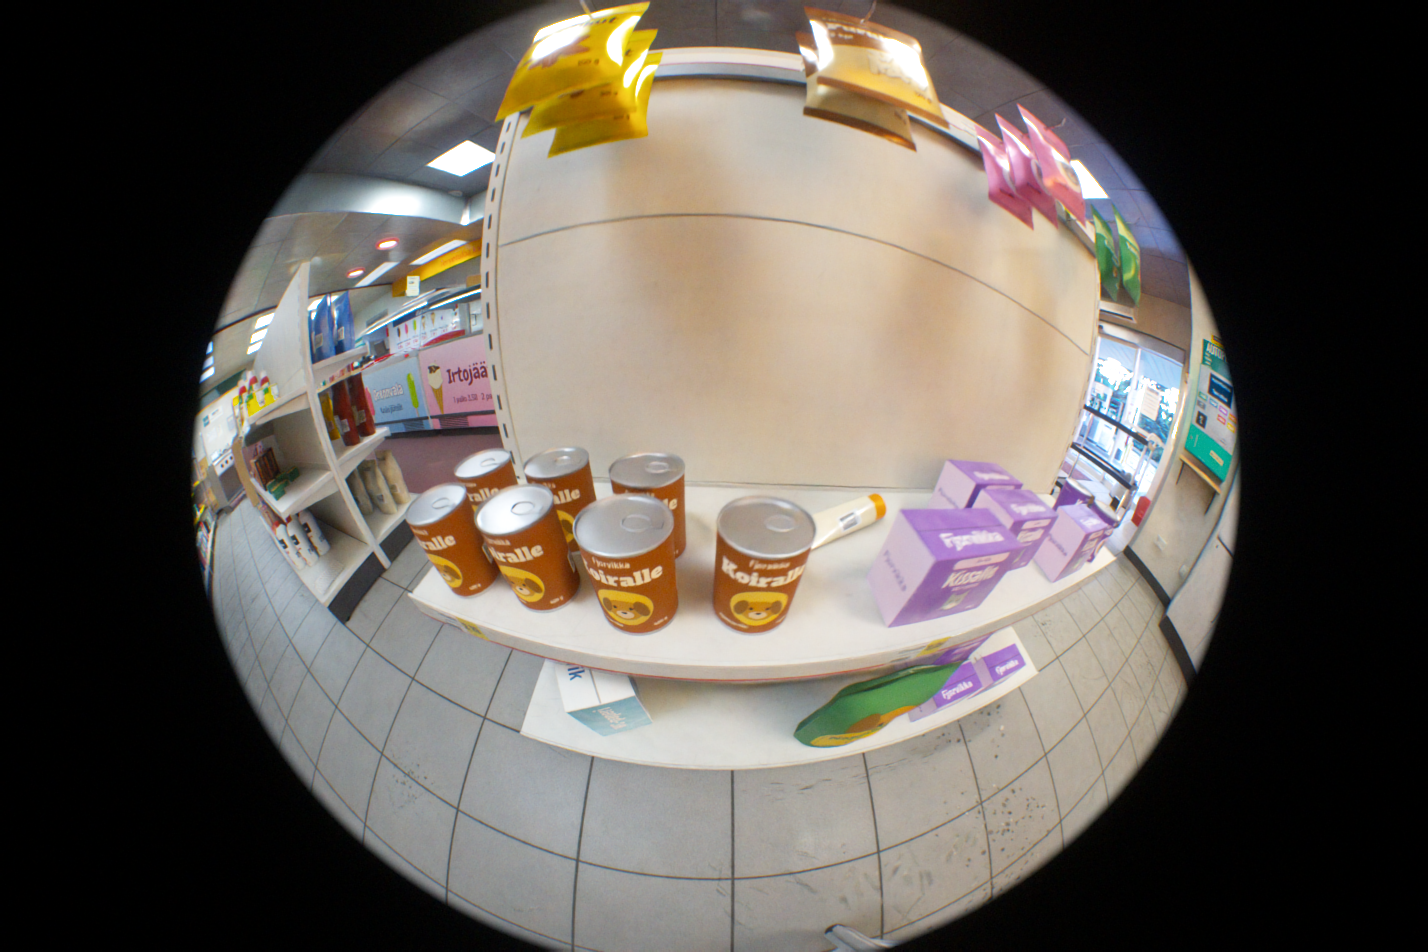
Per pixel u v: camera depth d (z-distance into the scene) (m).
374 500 0.762
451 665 0.498
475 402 1.790
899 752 0.388
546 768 0.346
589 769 0.372
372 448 0.661
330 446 0.437
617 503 0.231
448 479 1.357
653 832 0.256
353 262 1.005
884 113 0.088
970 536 0.205
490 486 0.268
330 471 0.443
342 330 0.402
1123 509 1.173
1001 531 0.208
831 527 0.342
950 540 0.203
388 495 0.781
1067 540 0.220
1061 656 0.423
